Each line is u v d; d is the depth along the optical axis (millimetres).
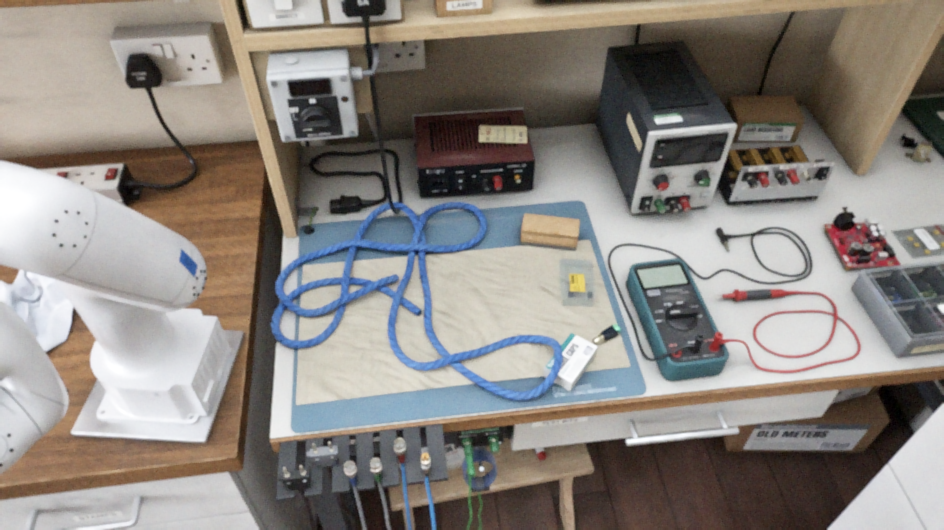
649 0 946
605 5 938
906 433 1752
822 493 1653
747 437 1666
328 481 1090
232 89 1251
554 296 1078
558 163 1283
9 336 651
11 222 550
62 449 924
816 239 1157
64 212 572
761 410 1054
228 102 1269
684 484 1667
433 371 992
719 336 951
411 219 1165
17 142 1280
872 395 1647
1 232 551
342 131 958
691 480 1673
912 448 940
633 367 996
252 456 1080
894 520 991
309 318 1054
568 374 960
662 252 1140
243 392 979
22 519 974
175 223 1188
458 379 983
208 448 922
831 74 1298
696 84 1147
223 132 1314
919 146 1260
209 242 1160
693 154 1104
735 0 943
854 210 1200
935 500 908
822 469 1691
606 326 1042
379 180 1256
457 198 1225
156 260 684
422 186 1196
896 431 1756
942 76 1424
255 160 1292
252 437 1091
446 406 957
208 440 930
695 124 1080
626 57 1198
